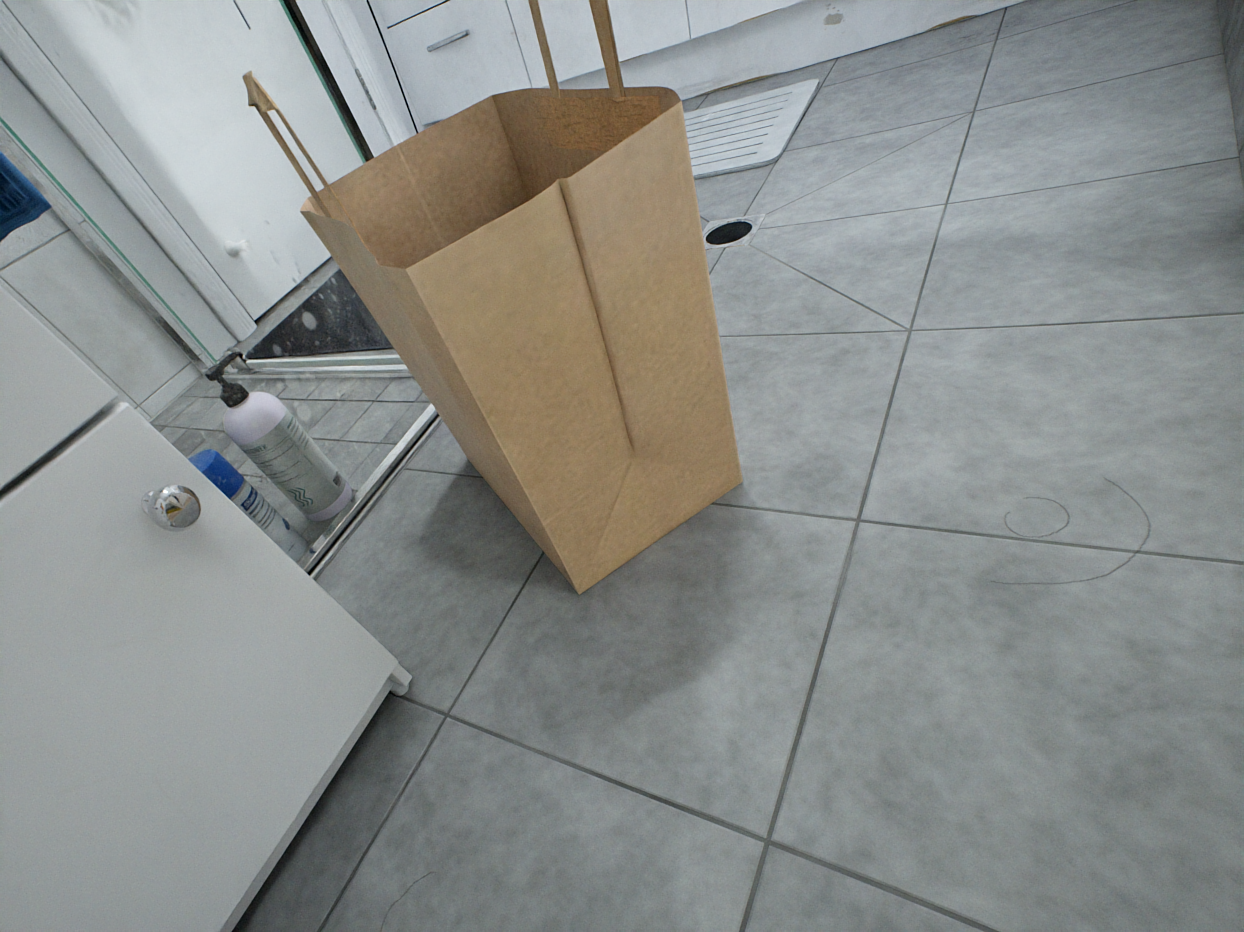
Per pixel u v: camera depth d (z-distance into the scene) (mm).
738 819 420
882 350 678
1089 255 663
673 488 581
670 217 413
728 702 477
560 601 601
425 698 580
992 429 558
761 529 575
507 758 511
